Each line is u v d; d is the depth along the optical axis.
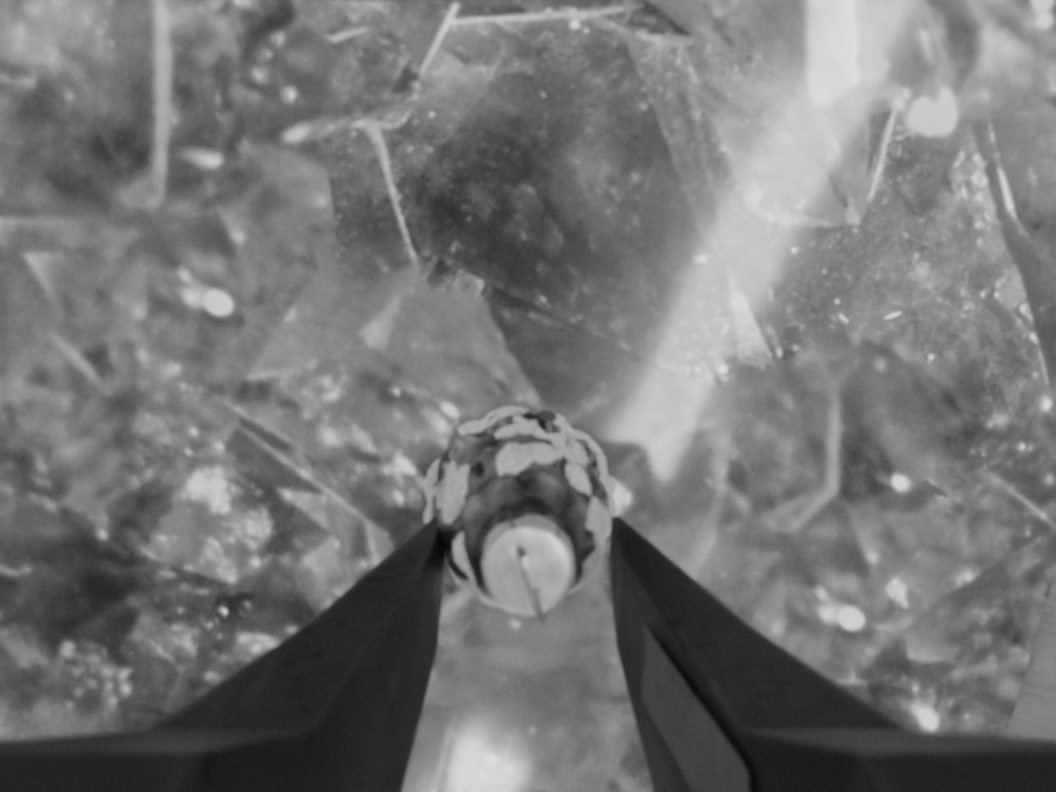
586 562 0.113
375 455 0.148
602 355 0.149
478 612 0.151
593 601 0.152
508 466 0.111
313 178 0.145
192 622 0.149
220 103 0.144
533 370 0.149
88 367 0.146
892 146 0.149
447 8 0.144
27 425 0.146
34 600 0.148
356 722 0.080
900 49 0.148
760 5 0.146
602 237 0.148
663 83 0.147
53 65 0.142
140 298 0.145
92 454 0.146
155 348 0.146
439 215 0.146
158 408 0.146
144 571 0.148
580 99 0.146
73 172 0.143
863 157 0.149
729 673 0.078
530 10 0.145
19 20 0.142
